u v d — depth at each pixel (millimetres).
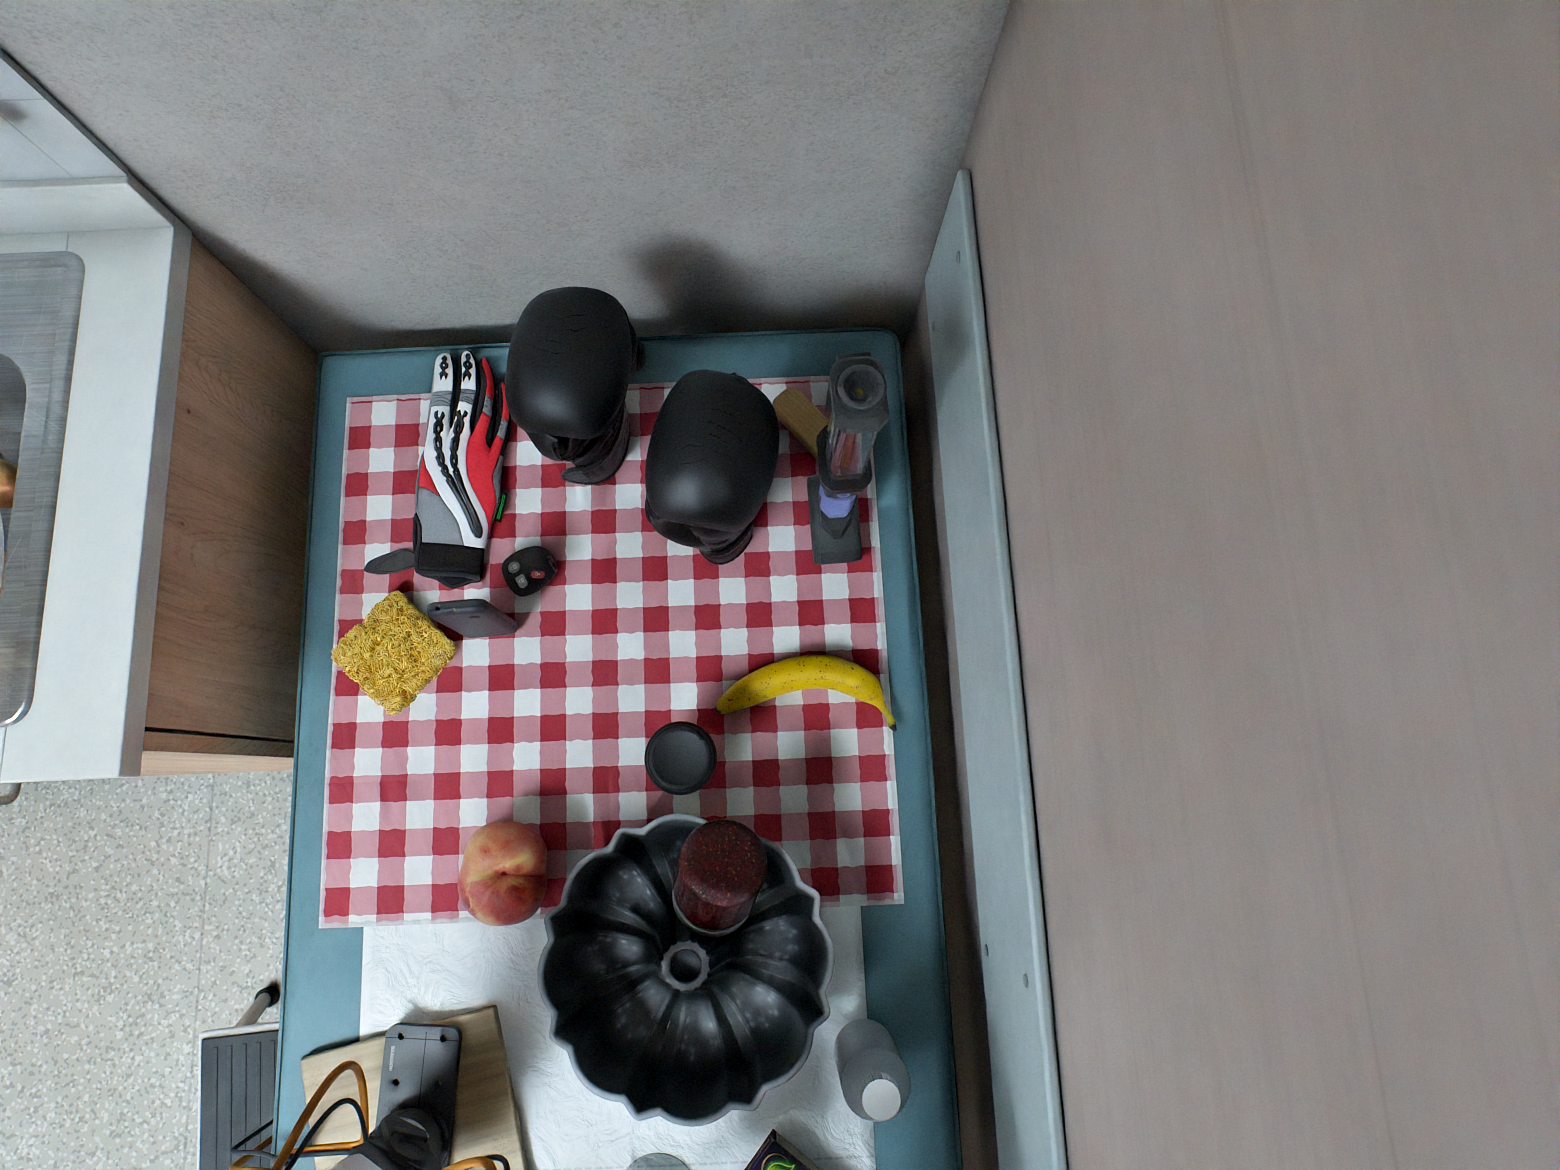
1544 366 249
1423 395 294
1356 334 325
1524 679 260
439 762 1012
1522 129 253
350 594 1052
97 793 1694
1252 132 386
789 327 1233
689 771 905
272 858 1668
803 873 986
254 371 1078
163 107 789
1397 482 308
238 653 1022
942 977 969
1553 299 245
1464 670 282
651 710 1022
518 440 1087
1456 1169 296
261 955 1635
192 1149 1572
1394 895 318
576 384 842
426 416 1094
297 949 975
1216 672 439
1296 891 378
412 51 742
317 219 953
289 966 975
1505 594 265
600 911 971
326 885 987
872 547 1058
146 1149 1573
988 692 841
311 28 714
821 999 872
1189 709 469
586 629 1041
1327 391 344
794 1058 872
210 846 1673
